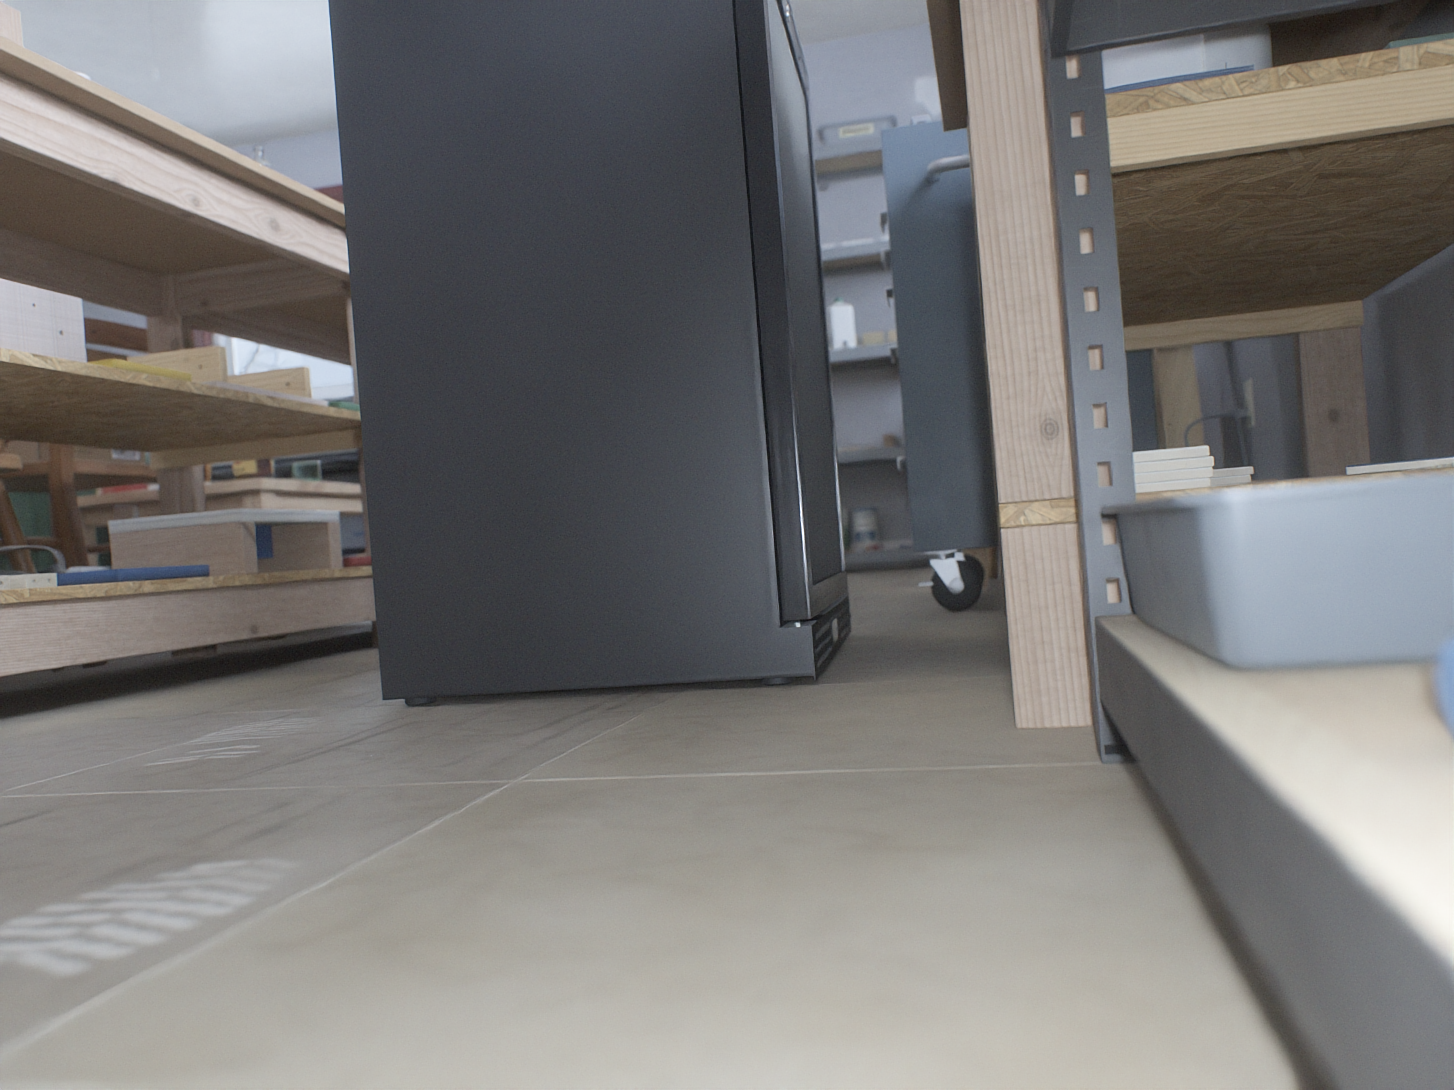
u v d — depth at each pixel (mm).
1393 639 432
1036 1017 360
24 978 472
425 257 1293
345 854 640
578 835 643
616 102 1252
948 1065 332
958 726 902
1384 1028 190
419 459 1298
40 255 2218
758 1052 350
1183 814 401
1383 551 430
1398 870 197
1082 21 741
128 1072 371
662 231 1245
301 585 2071
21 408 1831
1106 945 416
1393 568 430
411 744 1029
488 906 522
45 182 1923
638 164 1248
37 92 1565
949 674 1231
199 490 2551
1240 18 719
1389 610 432
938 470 2132
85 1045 397
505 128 1274
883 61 5242
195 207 1865
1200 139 867
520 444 1277
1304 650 439
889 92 5239
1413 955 173
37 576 1563
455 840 653
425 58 1290
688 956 438
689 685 1313
